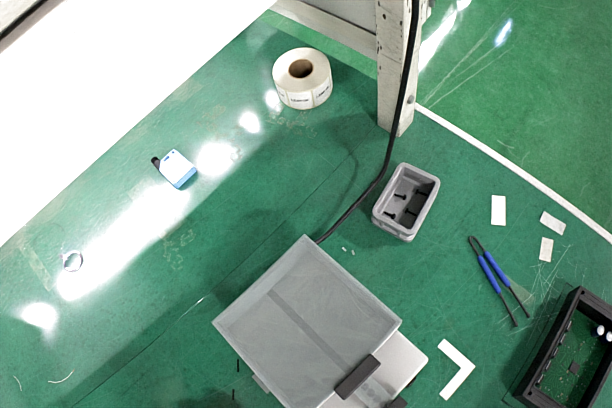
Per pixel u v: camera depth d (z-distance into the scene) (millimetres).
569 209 384
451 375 358
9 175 213
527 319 349
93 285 607
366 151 556
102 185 711
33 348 581
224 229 579
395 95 485
